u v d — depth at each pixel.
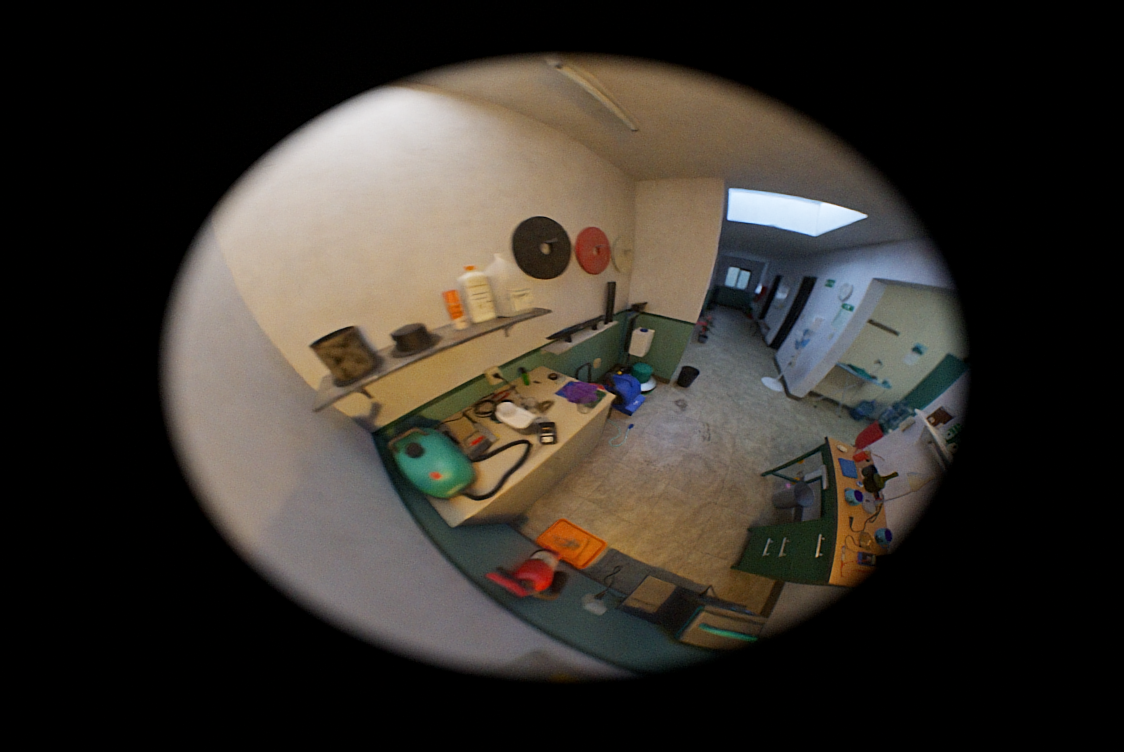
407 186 0.281
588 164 0.631
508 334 0.983
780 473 0.995
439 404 0.841
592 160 0.621
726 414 1.749
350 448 0.368
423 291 0.565
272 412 0.157
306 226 0.160
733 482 1.066
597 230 1.017
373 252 0.361
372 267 0.386
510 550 0.518
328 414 0.374
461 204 0.450
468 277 0.546
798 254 1.913
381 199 0.262
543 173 0.541
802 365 1.696
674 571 0.544
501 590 0.205
